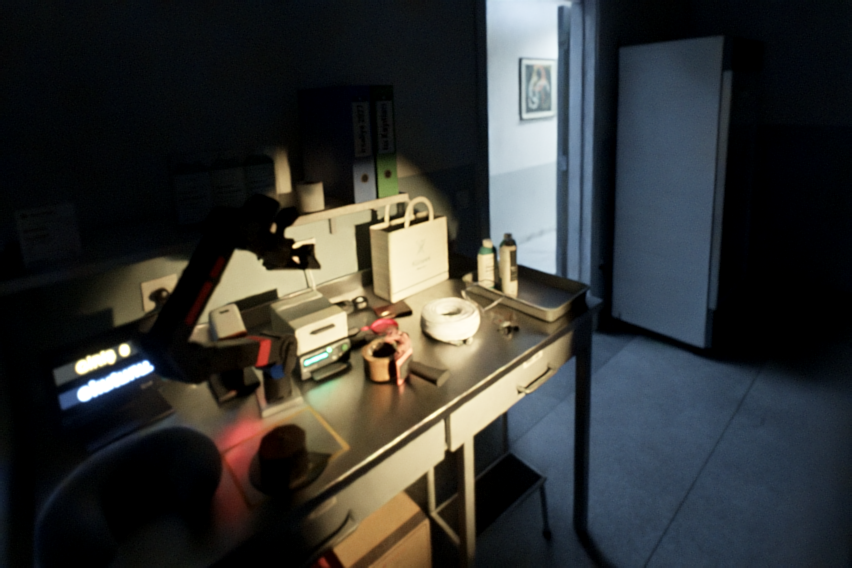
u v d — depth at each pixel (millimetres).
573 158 2750
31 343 1013
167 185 1167
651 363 2483
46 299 1023
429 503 1411
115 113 1078
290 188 1395
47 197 1009
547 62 4563
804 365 2405
